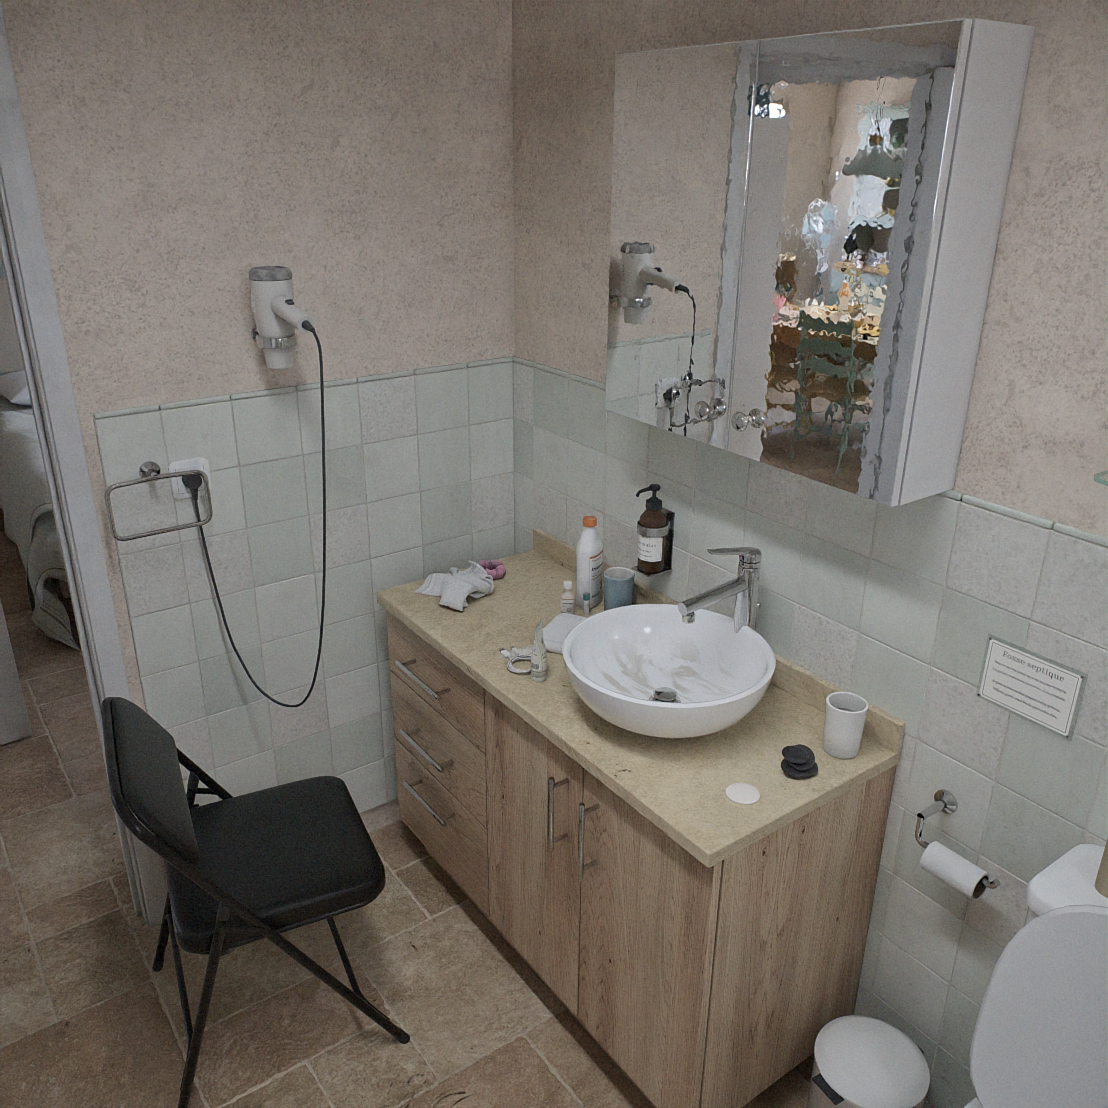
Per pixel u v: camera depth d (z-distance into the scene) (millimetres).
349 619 2470
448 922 2434
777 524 1882
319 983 2255
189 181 1934
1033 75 1326
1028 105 1340
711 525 2036
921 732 1710
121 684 2168
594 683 1698
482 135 2272
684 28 1812
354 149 2106
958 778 1667
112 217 1874
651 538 2105
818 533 1802
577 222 2193
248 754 2421
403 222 2226
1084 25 1261
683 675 1935
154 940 2373
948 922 1755
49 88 1749
